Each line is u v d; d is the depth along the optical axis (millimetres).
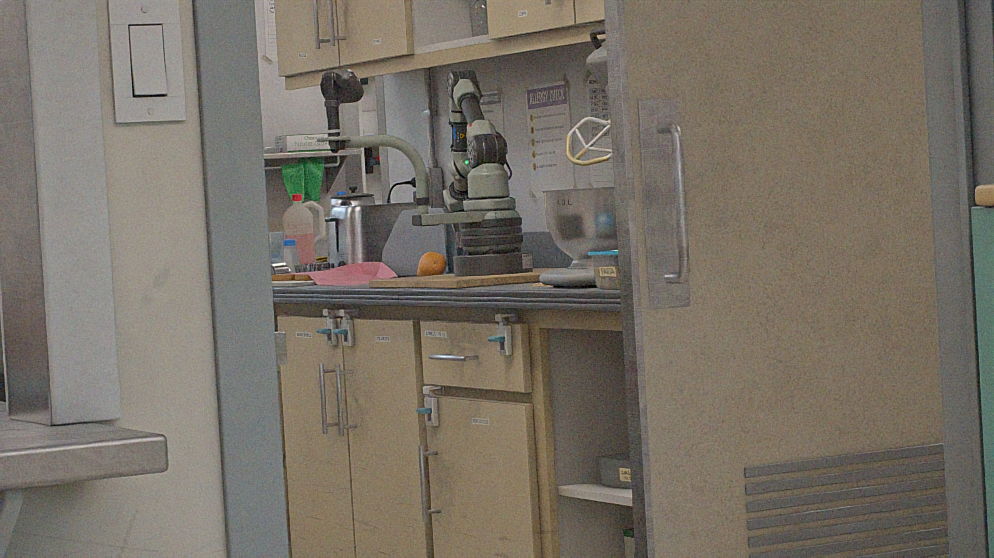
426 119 6845
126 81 2366
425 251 6304
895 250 4445
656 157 4209
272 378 2430
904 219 4454
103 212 2347
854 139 4403
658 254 4211
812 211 4361
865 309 4415
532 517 5195
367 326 5833
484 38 5844
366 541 5918
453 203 5983
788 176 4337
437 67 6767
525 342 5186
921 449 4468
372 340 5815
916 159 4467
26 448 2124
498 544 5333
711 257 4263
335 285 6120
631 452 4228
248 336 2418
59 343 2327
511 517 5274
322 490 6122
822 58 4370
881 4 4430
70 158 2332
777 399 4327
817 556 4367
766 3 4315
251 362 2419
